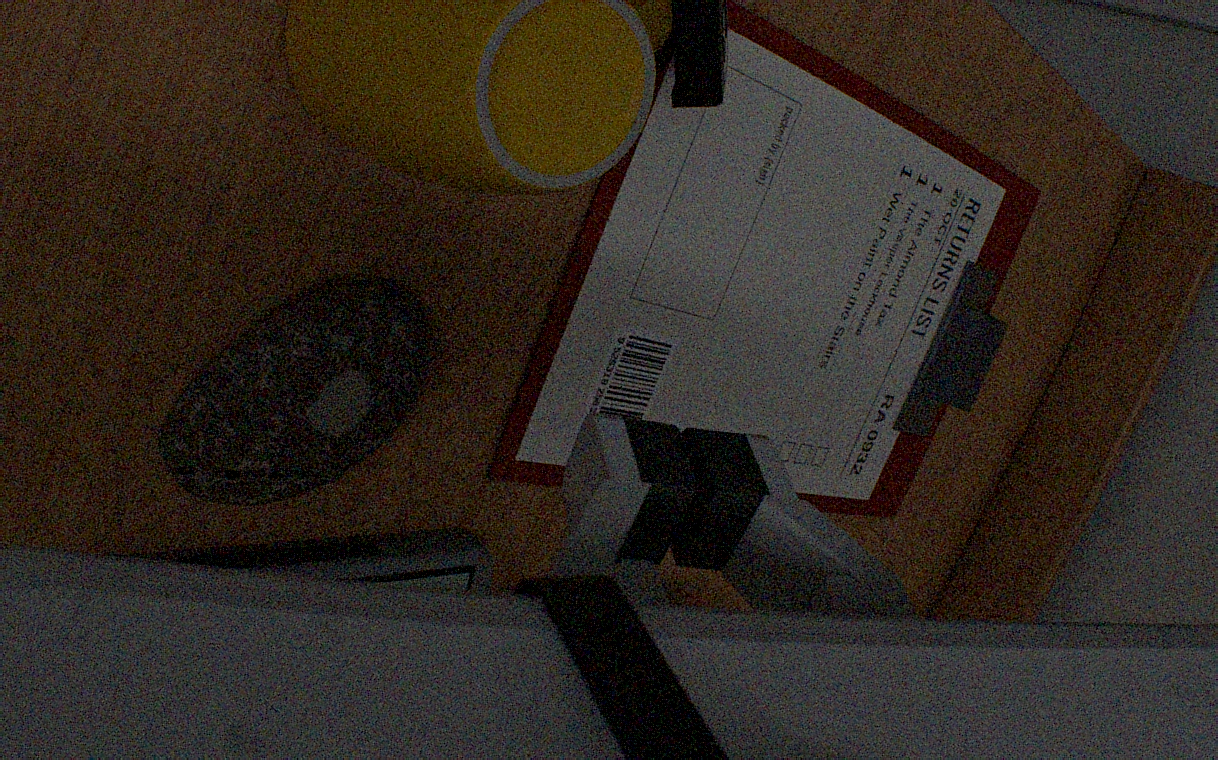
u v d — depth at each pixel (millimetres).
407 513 433
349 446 380
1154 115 722
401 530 435
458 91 258
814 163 484
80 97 294
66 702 86
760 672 117
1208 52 695
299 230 356
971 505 719
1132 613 670
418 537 435
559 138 278
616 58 278
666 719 102
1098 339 692
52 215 304
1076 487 684
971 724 121
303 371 361
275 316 359
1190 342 675
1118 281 688
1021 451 720
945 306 594
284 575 108
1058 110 593
